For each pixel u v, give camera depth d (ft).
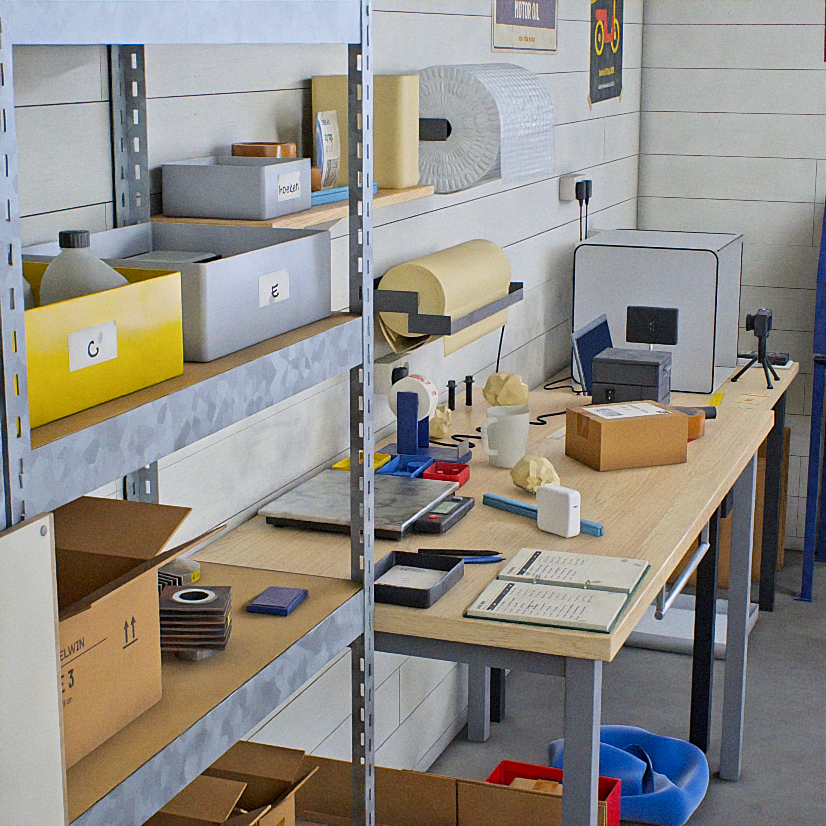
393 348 10.957
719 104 18.003
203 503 9.011
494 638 7.874
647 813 12.084
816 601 17.038
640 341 14.610
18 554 4.856
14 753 4.916
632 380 12.181
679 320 14.790
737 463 10.894
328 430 10.595
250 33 6.232
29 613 4.936
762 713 14.187
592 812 8.031
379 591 8.121
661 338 14.538
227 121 8.919
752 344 18.417
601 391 12.282
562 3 14.991
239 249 7.646
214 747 6.424
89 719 5.977
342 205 8.725
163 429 5.834
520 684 14.821
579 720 7.915
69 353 5.477
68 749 5.854
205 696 6.521
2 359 4.859
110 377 5.727
